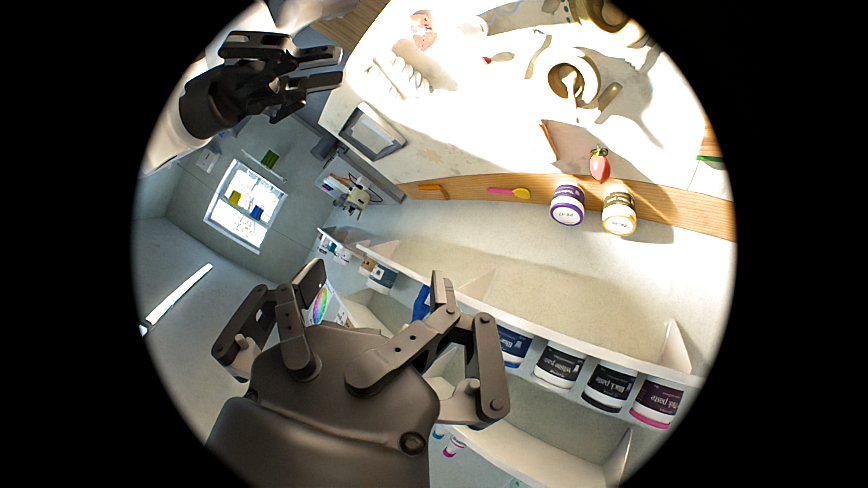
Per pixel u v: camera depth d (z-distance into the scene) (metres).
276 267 2.385
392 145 0.712
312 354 0.059
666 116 0.099
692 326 0.128
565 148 0.354
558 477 0.121
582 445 0.189
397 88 0.408
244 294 1.480
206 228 1.412
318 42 0.753
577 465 0.142
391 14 0.177
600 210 0.449
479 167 0.621
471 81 0.314
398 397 0.052
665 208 0.239
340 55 0.090
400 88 0.406
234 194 1.554
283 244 2.428
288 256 2.515
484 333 0.084
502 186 0.657
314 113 1.896
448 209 0.955
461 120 0.452
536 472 0.148
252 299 0.073
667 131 0.117
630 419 0.147
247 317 0.061
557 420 0.279
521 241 0.625
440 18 0.176
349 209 1.739
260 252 2.161
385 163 0.898
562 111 0.269
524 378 0.408
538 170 0.483
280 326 0.061
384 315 0.894
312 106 1.741
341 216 2.263
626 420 0.153
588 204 0.467
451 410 0.054
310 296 0.111
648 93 0.099
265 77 0.069
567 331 0.399
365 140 0.736
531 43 0.164
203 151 1.049
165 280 0.465
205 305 0.798
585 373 0.306
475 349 0.078
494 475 0.255
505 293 0.580
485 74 0.281
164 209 0.730
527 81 0.251
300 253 2.657
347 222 1.953
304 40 0.707
